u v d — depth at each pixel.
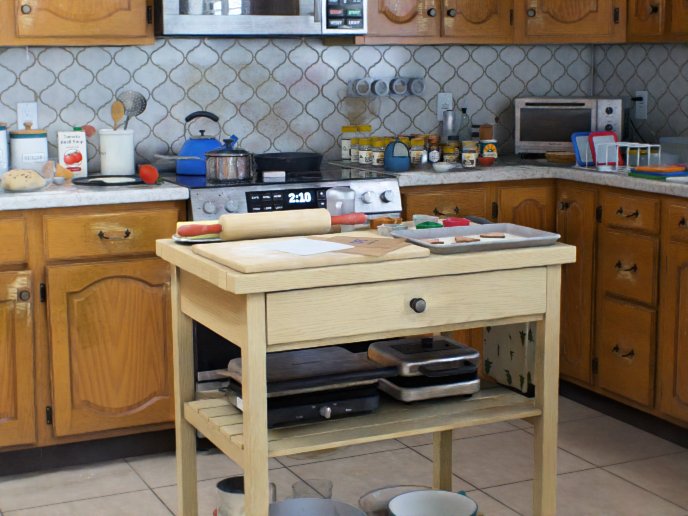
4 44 3.926
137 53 4.417
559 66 5.203
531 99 4.785
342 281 2.492
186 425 2.924
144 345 3.938
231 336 2.557
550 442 2.798
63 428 3.859
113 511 3.585
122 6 4.058
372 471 3.914
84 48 4.335
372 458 4.041
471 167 4.390
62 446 3.965
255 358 2.450
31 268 3.763
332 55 4.746
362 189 4.163
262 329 2.447
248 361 2.445
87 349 3.859
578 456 4.043
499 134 5.124
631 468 3.920
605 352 4.324
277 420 2.647
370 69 4.824
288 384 2.600
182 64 4.494
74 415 3.869
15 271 3.734
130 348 3.919
